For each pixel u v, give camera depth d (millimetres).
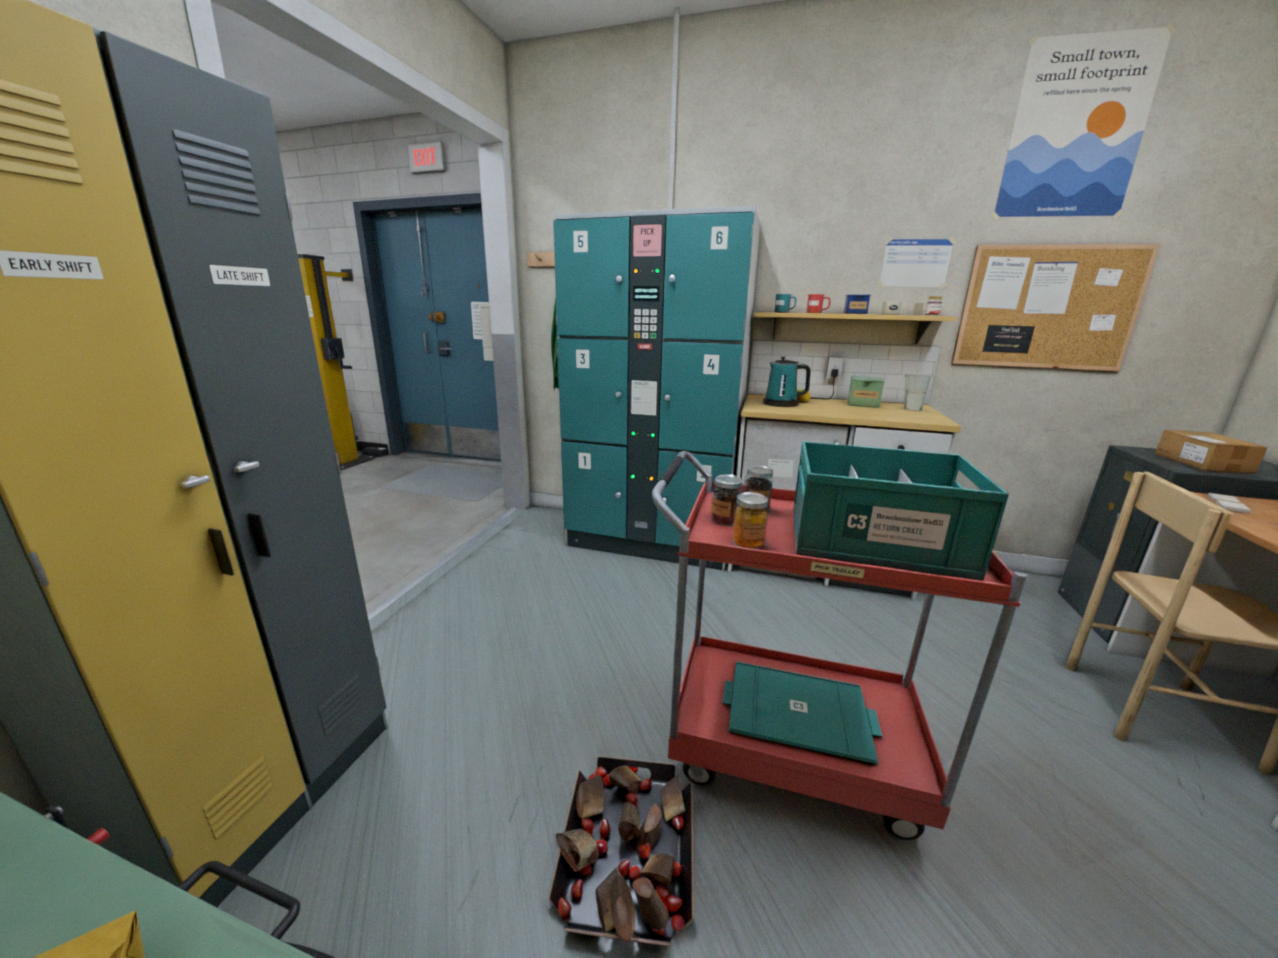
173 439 923
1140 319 2173
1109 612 2066
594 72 2505
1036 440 2445
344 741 1414
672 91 2367
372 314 4173
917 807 1191
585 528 2774
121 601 868
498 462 4390
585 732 1609
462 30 2250
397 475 4036
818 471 1359
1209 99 1888
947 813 1171
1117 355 2224
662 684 1822
